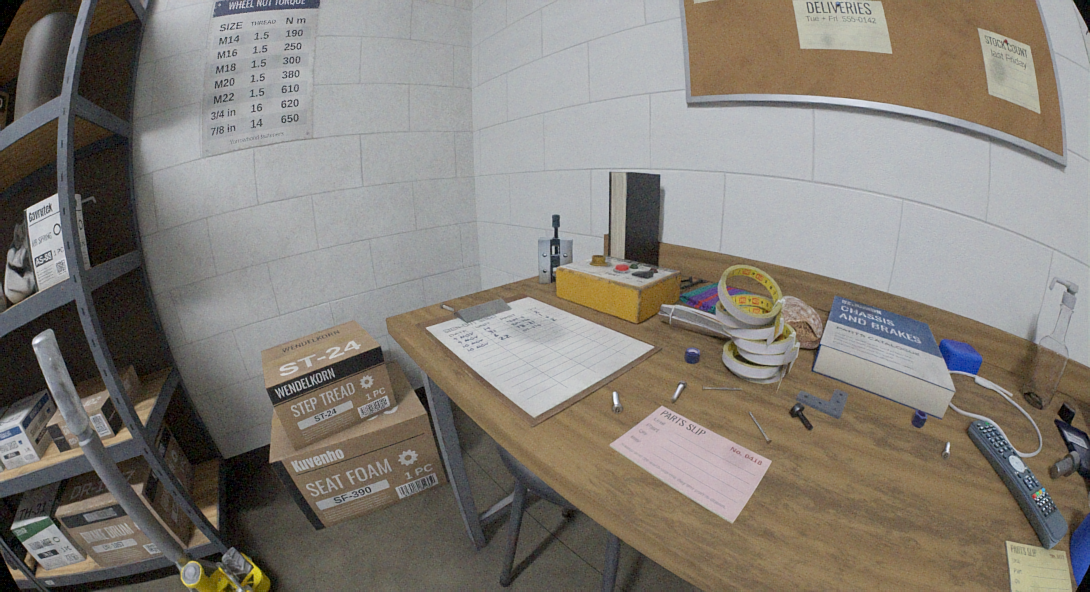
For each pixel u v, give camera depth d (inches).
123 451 12.03
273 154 32.56
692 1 21.24
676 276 22.74
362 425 34.02
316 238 40.13
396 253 49.46
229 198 29.76
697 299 23.01
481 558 30.86
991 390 7.61
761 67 19.72
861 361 11.72
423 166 48.68
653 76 27.89
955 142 9.94
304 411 28.89
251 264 34.09
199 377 30.04
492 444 49.87
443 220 53.70
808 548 5.76
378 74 38.95
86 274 9.60
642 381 14.77
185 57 18.04
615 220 27.14
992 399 7.02
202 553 17.59
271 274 36.48
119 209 17.15
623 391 14.13
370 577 26.18
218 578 14.17
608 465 10.16
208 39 19.37
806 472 8.36
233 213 30.68
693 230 30.01
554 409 12.95
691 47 23.37
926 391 8.77
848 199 18.55
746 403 12.48
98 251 15.44
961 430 6.73
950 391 7.61
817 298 21.55
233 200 30.25
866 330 14.21
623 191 25.89
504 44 41.51
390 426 34.55
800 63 17.20
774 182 22.97
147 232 21.60
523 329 19.95
